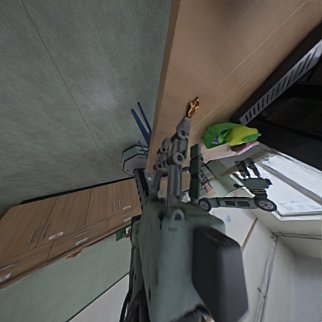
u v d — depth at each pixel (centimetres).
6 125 48.1
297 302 119.2
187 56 9.7
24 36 32.7
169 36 8.7
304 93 20.0
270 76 17.1
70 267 92.9
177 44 8.6
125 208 114.4
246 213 215.4
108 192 123.7
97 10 34.5
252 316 101.8
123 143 91.8
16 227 78.6
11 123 48.3
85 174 104.5
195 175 13.0
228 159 248.9
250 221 200.9
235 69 13.3
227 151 54.8
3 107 43.1
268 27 10.8
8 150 56.9
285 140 20.9
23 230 78.4
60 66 40.8
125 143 92.9
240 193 243.5
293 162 26.1
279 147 21.7
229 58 11.7
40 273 85.9
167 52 9.4
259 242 169.9
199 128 21.7
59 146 67.9
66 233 84.2
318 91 18.3
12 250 69.6
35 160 68.6
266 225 204.3
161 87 11.7
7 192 80.2
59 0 30.6
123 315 8.8
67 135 64.3
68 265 93.4
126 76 52.7
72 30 35.5
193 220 6.5
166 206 6.9
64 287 84.0
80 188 121.4
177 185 6.7
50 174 84.3
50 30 33.8
